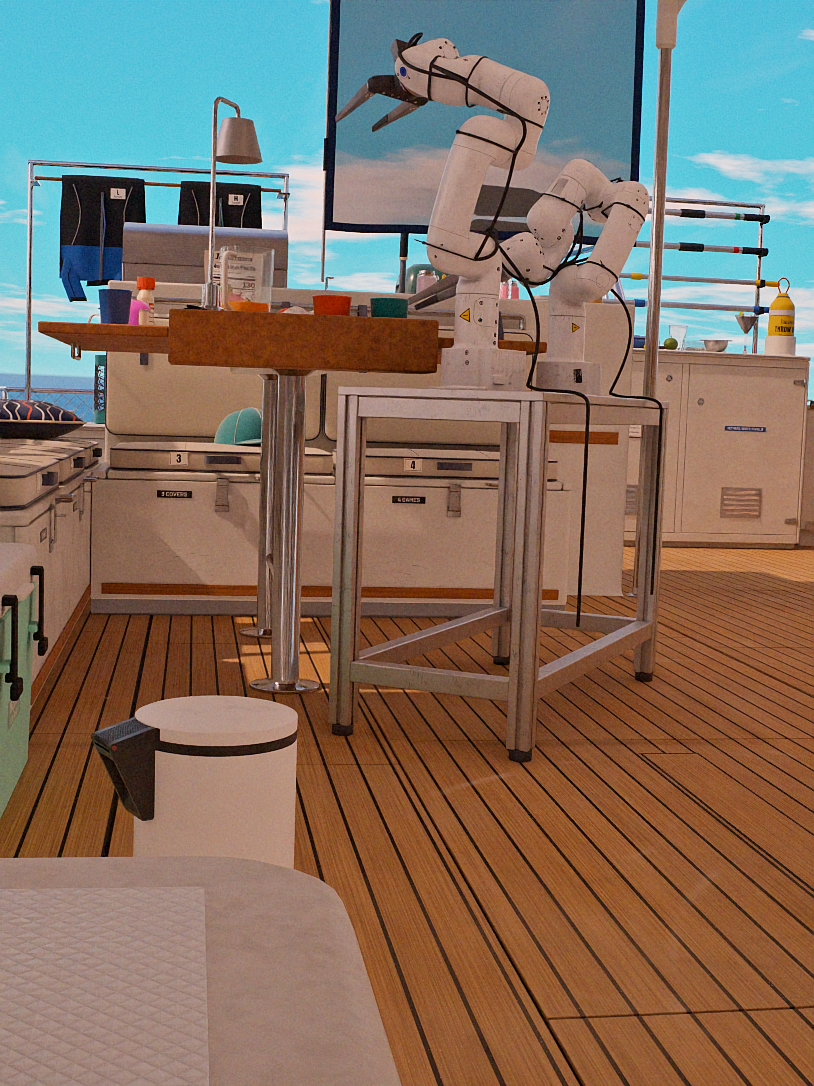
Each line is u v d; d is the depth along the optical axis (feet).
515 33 14.144
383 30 13.963
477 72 7.890
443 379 8.117
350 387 7.931
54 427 12.567
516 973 4.780
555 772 7.484
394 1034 4.275
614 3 14.327
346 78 13.975
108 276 19.830
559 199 9.448
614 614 13.469
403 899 5.467
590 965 4.867
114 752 4.394
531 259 9.381
